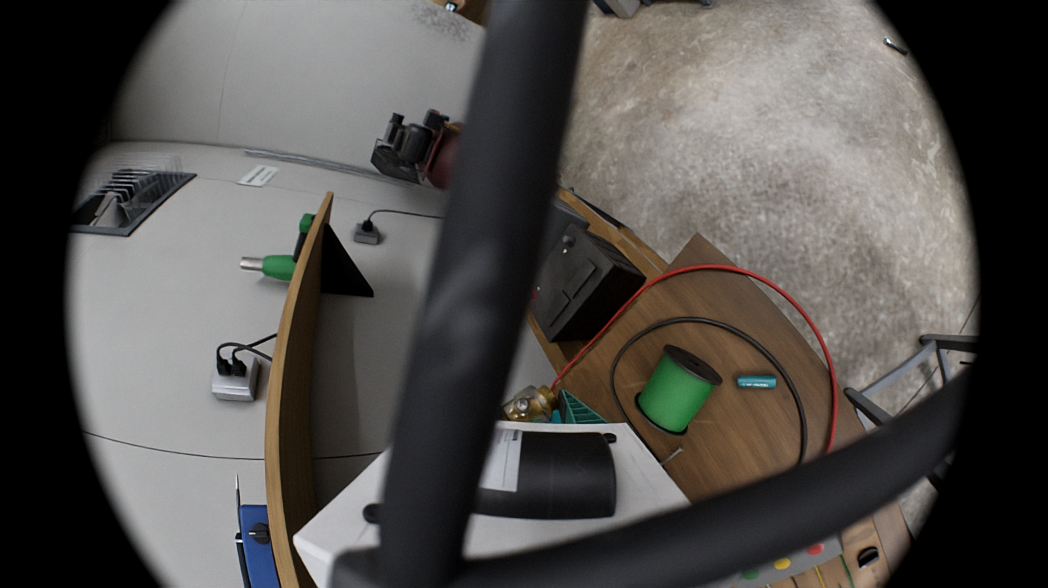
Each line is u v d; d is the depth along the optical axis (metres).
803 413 0.161
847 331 0.456
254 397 0.338
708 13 0.728
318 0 0.503
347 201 1.057
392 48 0.941
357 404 0.492
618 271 0.544
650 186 1.208
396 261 0.946
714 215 0.941
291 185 0.887
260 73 0.610
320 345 0.531
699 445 0.261
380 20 0.778
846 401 0.122
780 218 0.695
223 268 0.442
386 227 1.078
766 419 0.200
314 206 0.888
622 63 1.304
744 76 0.700
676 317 0.316
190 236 0.386
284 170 0.932
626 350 0.374
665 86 1.079
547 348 0.919
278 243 0.642
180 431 0.167
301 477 0.232
